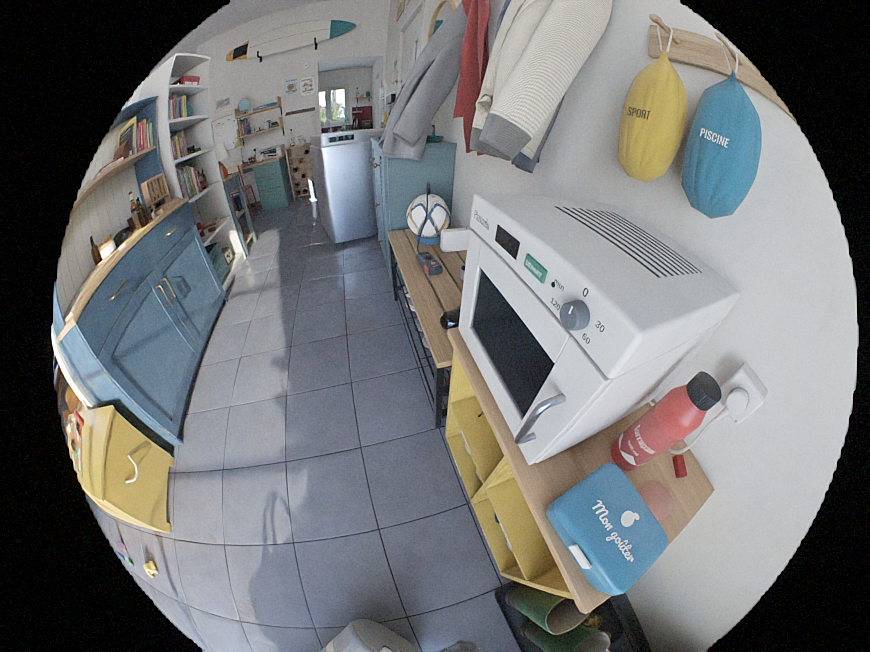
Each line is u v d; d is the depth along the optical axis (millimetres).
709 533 294
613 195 471
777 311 202
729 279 281
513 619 527
